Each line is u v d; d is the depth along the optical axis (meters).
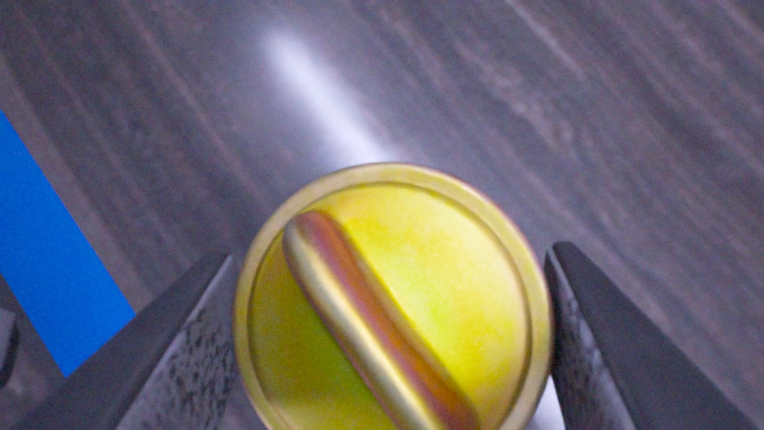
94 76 0.204
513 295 0.082
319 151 0.194
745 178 0.186
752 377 0.173
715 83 0.193
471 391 0.081
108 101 0.202
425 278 0.083
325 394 0.086
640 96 0.193
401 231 0.085
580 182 0.188
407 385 0.072
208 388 0.083
